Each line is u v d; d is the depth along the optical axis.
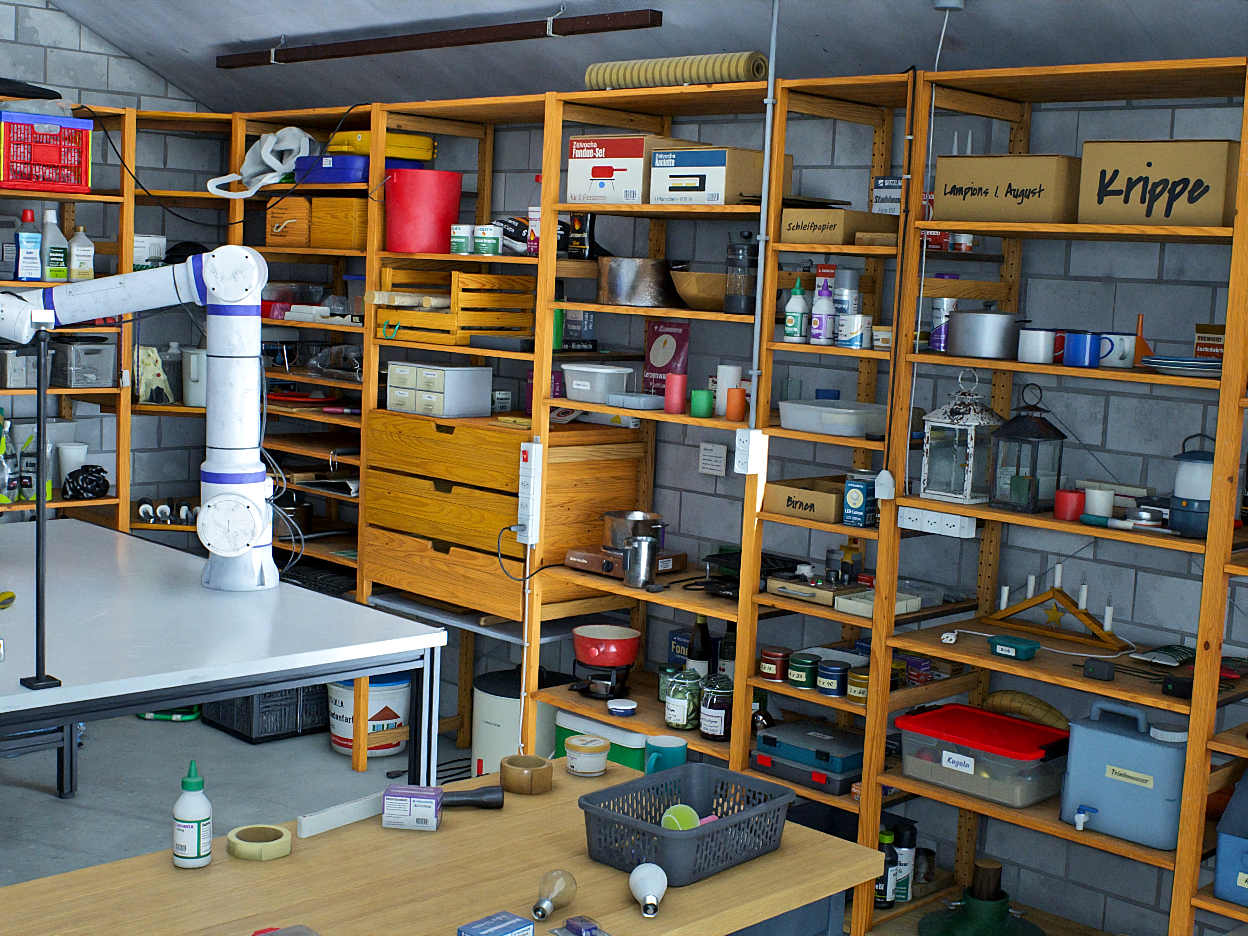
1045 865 4.406
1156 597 4.144
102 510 6.490
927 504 3.995
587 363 5.541
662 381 5.104
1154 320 4.110
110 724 6.100
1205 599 3.506
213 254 3.952
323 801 5.363
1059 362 3.907
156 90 6.665
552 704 4.976
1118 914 4.259
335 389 6.465
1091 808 3.748
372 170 5.464
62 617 3.814
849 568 4.402
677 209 4.518
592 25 4.694
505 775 3.085
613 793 2.816
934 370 4.577
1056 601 4.345
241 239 6.083
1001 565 4.458
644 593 4.688
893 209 4.450
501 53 5.288
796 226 4.257
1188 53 3.881
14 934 2.320
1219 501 3.473
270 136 5.915
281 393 6.146
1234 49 3.795
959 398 4.525
